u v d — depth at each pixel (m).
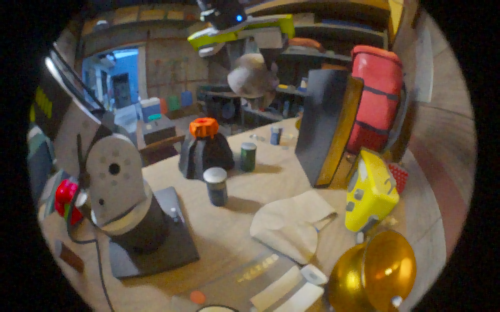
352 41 0.947
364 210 0.145
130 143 0.084
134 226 0.089
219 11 0.107
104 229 0.064
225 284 0.096
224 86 2.322
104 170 0.066
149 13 1.036
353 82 0.158
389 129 0.301
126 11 0.668
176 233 0.146
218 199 0.203
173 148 1.732
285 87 1.579
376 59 0.233
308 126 0.298
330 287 0.085
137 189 0.099
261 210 0.212
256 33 0.140
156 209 0.129
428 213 0.082
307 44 1.124
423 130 0.183
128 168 0.087
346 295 0.060
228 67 0.240
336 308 0.056
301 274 0.107
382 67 0.228
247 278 0.105
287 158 0.362
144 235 0.100
